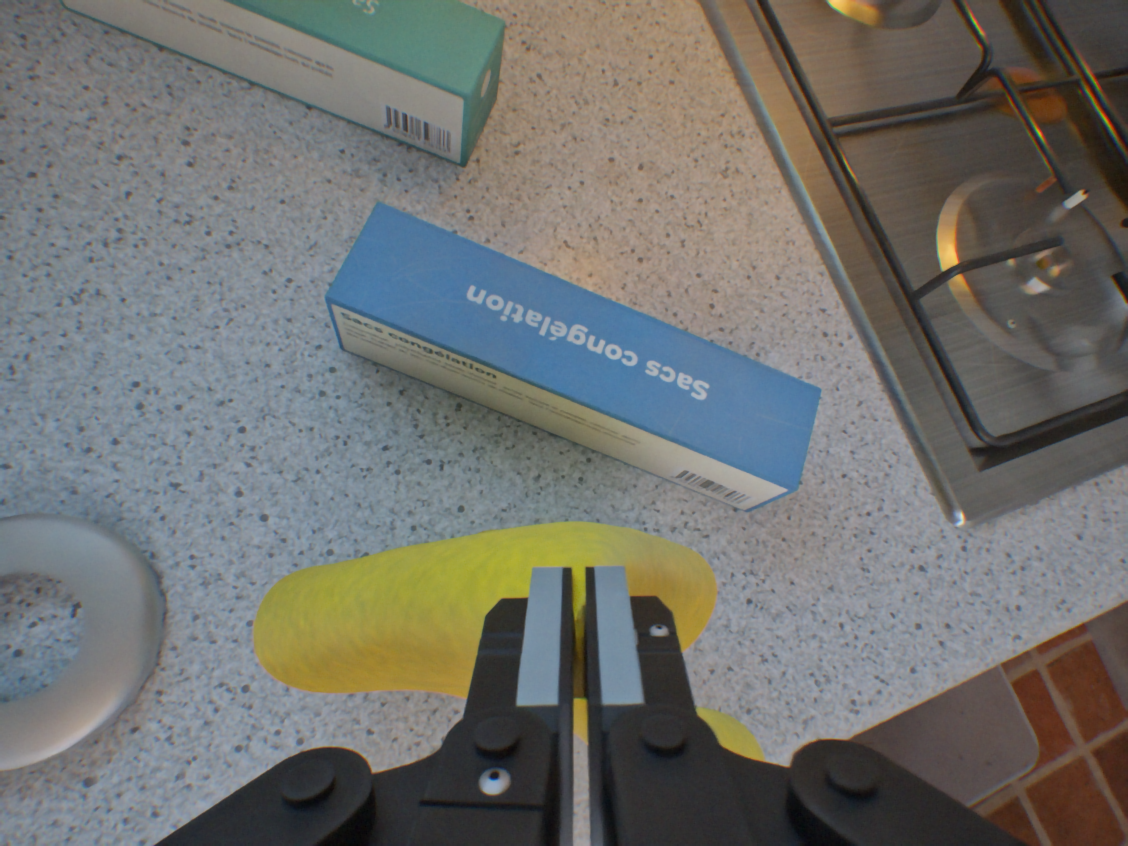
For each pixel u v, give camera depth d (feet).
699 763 0.235
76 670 0.841
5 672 0.865
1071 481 1.259
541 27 1.347
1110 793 4.307
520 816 0.215
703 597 0.818
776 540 1.132
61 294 1.013
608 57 1.359
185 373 1.017
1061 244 1.266
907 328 1.288
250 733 0.900
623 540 0.542
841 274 1.293
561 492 1.081
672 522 1.104
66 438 0.958
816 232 1.318
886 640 1.120
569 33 1.357
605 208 1.254
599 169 1.276
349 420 1.046
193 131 1.132
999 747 4.221
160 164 1.104
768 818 0.233
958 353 1.310
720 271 1.265
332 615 0.625
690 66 1.397
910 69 1.512
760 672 1.062
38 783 0.839
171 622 0.919
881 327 1.270
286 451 1.014
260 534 0.973
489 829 0.210
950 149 1.465
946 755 4.137
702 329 1.221
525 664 0.292
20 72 1.101
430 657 0.543
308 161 1.159
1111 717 4.455
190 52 1.151
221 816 0.216
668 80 1.374
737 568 1.104
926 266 1.357
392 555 0.632
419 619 0.516
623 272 1.222
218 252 1.081
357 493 1.017
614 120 1.317
